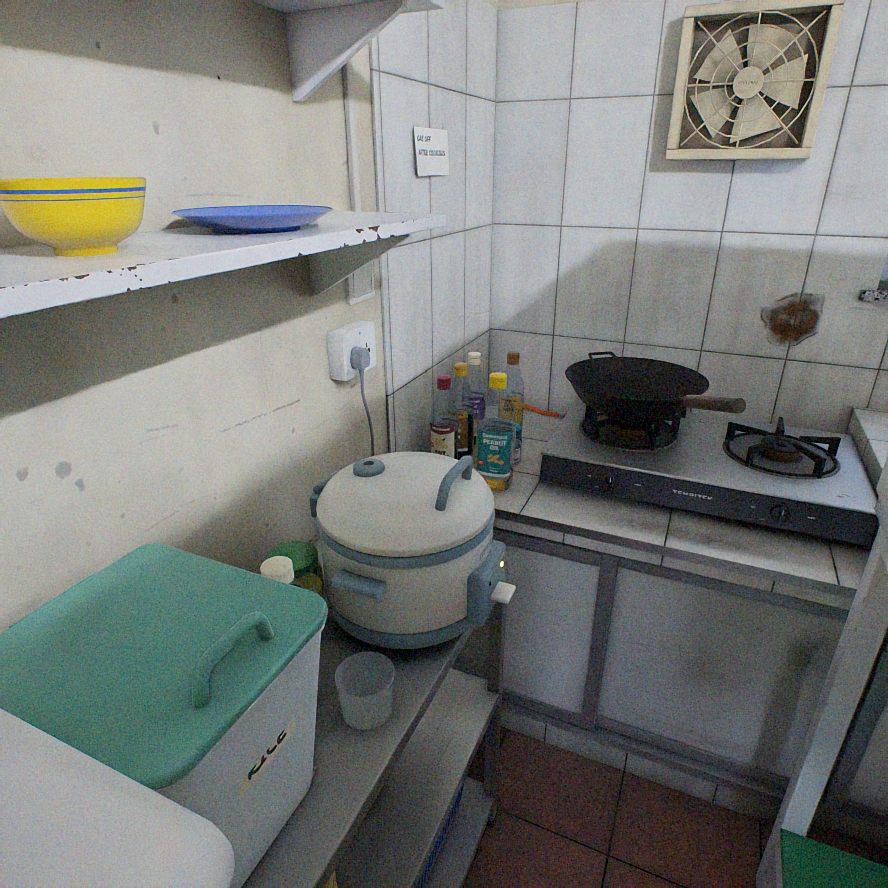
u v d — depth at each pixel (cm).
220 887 7.1
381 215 89.1
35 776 7.9
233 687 48.6
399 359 128.8
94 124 60.7
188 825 7.3
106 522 69.8
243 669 50.4
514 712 152.2
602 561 124.8
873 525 111.9
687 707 133.0
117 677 49.6
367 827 92.3
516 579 136.8
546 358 175.9
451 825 123.2
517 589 137.8
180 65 68.7
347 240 68.7
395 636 81.1
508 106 154.0
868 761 119.5
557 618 136.3
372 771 67.5
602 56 141.4
